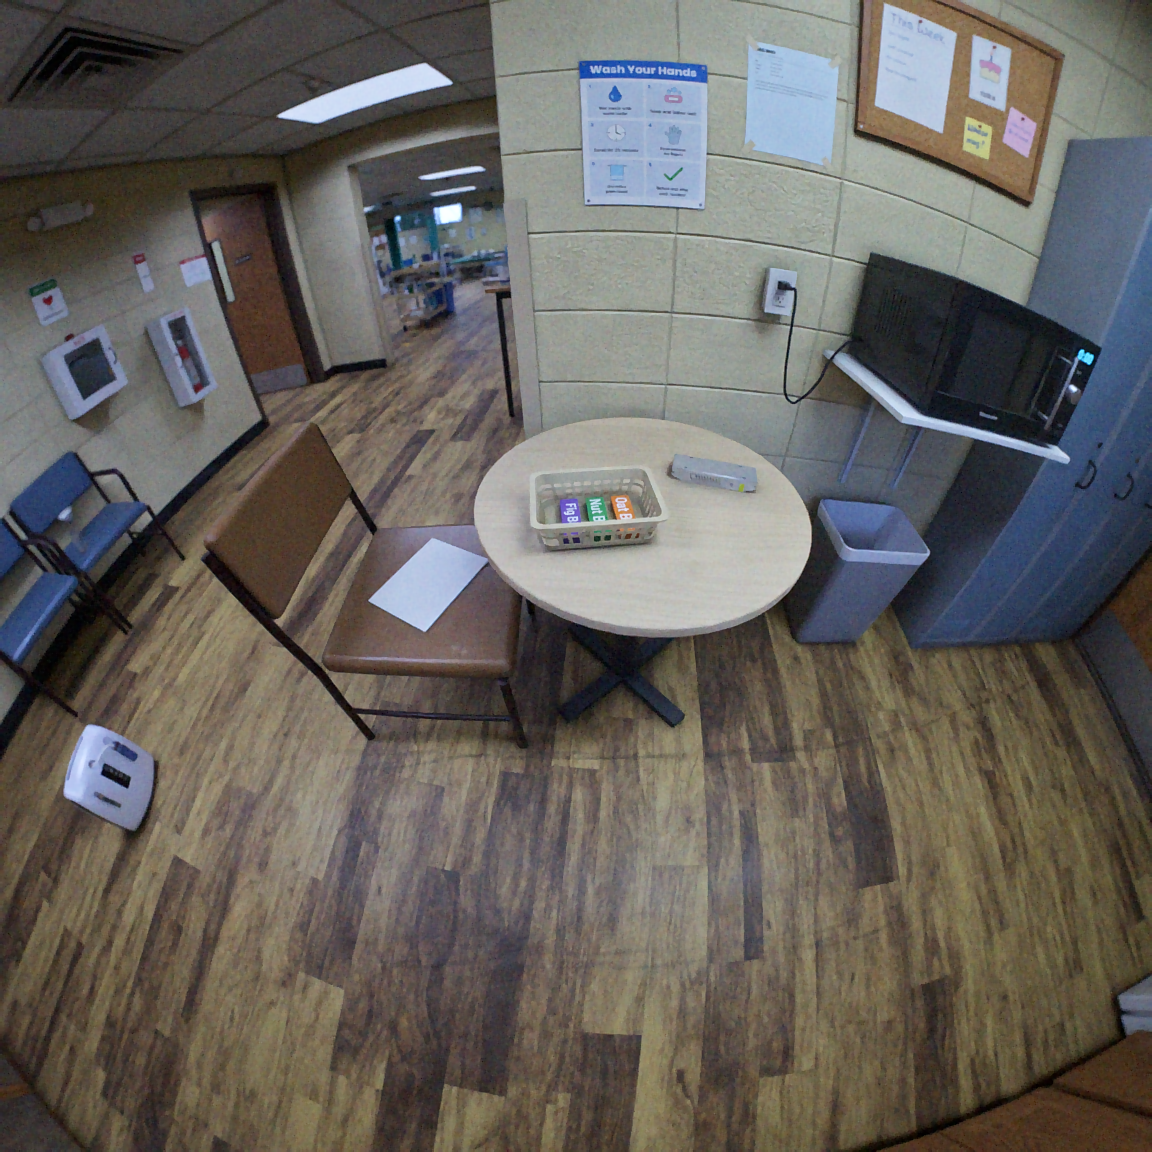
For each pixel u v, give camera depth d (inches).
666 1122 16.83
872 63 14.97
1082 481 27.08
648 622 24.76
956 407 23.77
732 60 18.76
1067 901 19.68
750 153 24.90
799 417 42.81
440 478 90.96
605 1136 16.27
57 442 52.53
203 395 89.96
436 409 119.51
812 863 34.54
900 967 23.36
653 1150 14.69
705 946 30.19
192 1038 17.79
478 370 143.28
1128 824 21.48
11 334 34.88
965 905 25.57
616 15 17.17
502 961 30.38
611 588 26.85
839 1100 14.75
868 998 22.05
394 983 27.90
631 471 31.99
